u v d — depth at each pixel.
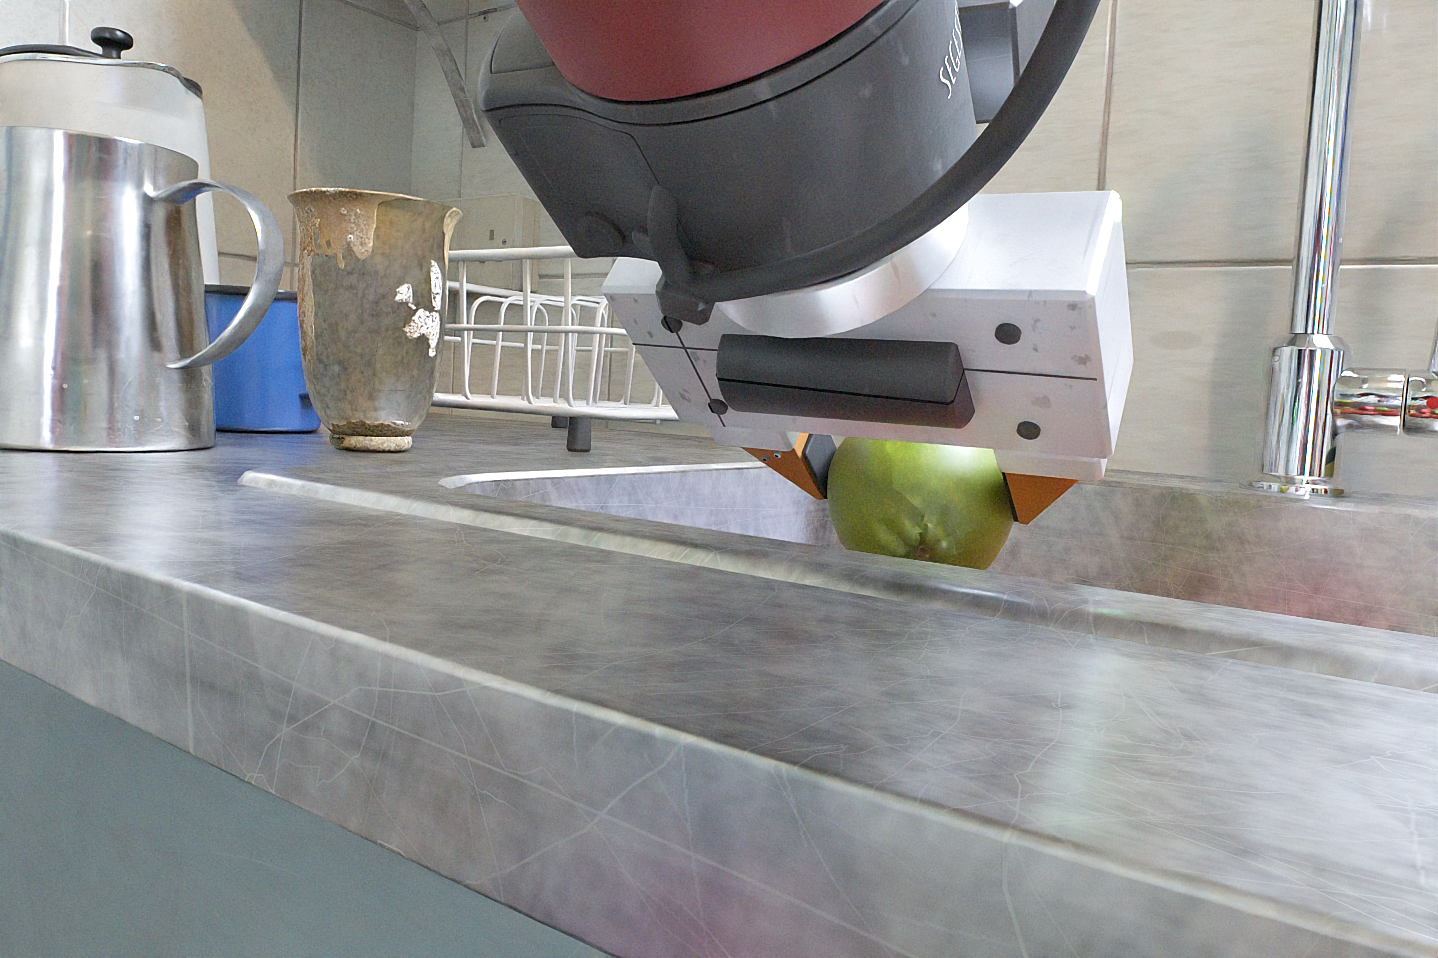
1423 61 0.555
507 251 0.569
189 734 0.175
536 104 0.220
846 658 0.150
